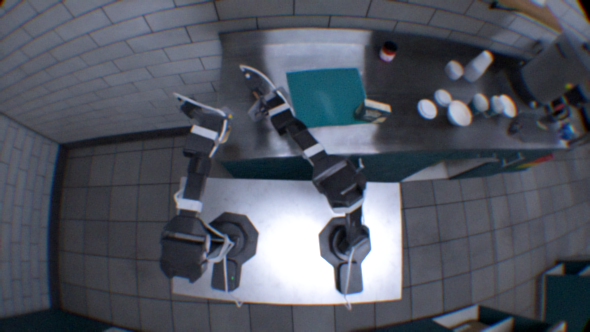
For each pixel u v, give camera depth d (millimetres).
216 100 1418
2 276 872
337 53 972
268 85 921
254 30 892
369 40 960
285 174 1148
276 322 1477
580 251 1530
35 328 848
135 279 1522
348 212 529
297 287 825
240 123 875
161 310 1469
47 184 1513
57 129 1425
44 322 984
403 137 870
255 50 971
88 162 1761
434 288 1530
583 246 1543
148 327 1425
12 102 934
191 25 833
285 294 817
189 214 464
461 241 1623
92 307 1429
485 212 1683
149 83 1154
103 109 1311
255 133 865
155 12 730
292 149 850
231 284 774
